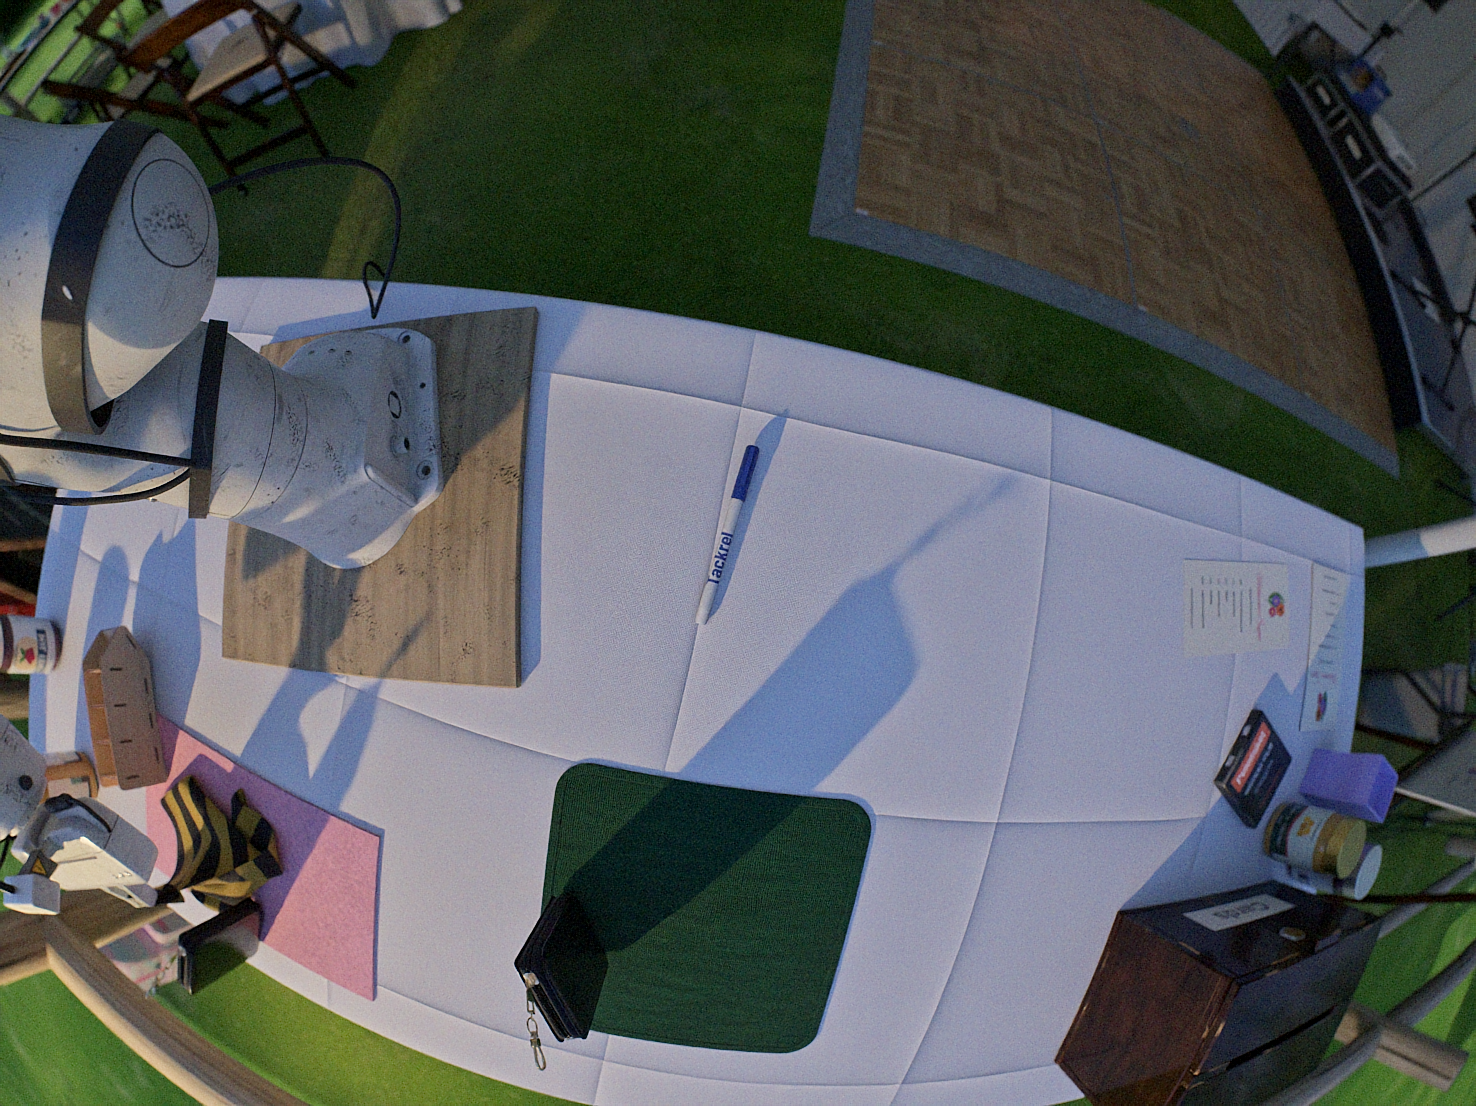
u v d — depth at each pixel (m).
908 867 0.399
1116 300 1.350
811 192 1.386
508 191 1.372
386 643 0.415
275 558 0.425
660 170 1.391
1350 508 1.269
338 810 0.393
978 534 0.456
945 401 0.478
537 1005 0.267
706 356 0.480
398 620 0.419
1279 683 0.430
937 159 1.422
